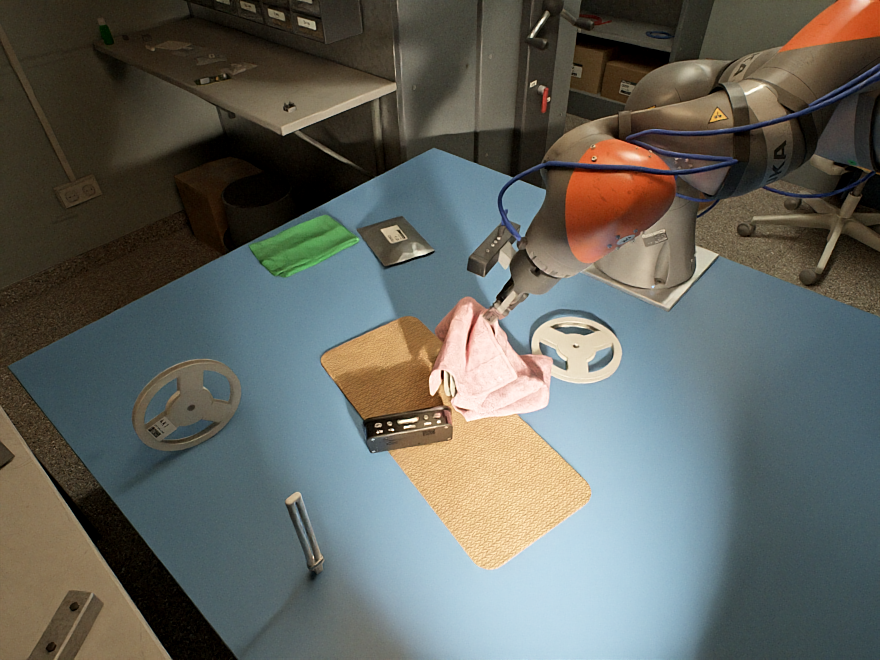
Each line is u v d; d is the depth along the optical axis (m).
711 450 0.993
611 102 3.573
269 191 2.306
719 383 1.104
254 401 1.097
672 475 0.958
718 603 0.806
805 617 0.790
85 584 0.662
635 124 0.744
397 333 1.221
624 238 0.717
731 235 2.738
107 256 2.667
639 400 1.078
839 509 0.906
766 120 0.680
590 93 3.674
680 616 0.794
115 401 1.104
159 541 0.892
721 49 3.332
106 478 0.978
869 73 0.662
